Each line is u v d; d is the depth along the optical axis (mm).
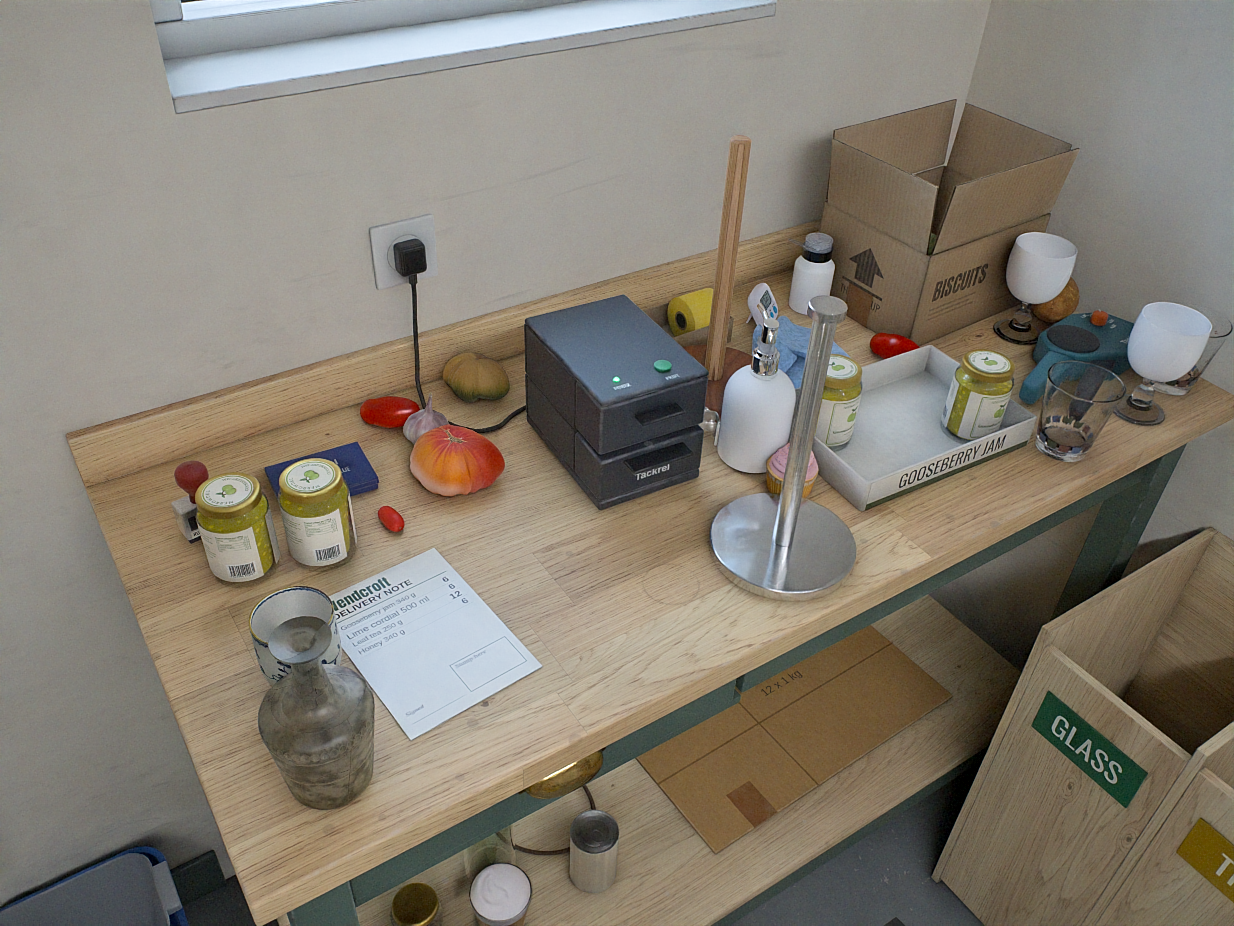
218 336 1215
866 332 1539
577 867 1530
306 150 1149
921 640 1977
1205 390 1449
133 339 1160
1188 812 1308
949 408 1319
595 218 1428
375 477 1210
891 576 1138
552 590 1103
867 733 1794
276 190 1156
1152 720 1787
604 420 1120
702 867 1597
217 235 1147
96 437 1177
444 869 1579
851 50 1517
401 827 880
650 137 1403
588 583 1113
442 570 1117
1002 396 1275
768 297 1544
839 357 1278
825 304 966
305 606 990
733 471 1271
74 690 1384
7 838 1462
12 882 1514
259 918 836
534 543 1159
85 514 1248
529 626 1062
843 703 1843
